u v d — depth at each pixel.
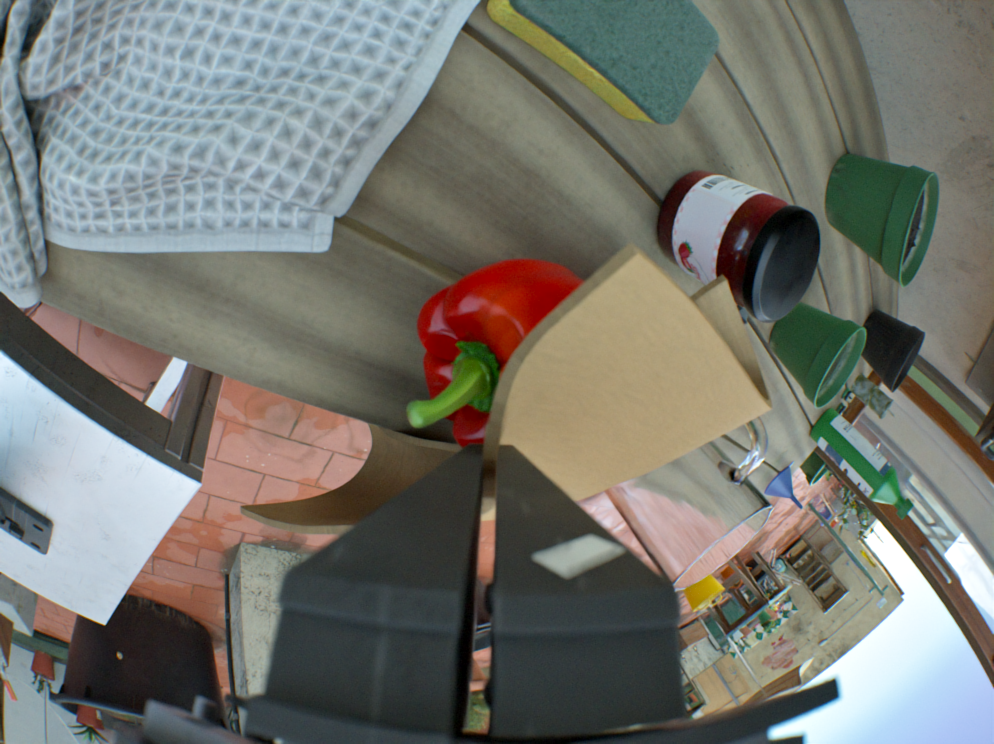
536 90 0.160
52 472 0.208
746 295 0.175
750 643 6.411
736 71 0.177
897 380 0.433
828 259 0.316
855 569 5.347
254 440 0.911
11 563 0.222
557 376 0.126
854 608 4.996
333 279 0.181
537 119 0.169
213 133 0.105
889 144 0.266
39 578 0.251
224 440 0.878
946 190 0.224
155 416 0.275
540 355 0.112
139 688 0.765
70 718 0.879
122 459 0.234
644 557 2.376
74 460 0.214
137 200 0.116
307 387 0.208
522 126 0.169
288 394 0.206
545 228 0.204
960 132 0.148
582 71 0.146
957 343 0.385
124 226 0.122
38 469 0.200
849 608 5.086
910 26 0.113
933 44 0.104
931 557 0.412
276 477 0.999
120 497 0.250
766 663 5.947
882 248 0.217
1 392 0.156
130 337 0.153
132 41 0.080
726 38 0.162
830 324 0.279
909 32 0.119
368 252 0.180
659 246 0.235
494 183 0.181
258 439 0.914
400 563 0.056
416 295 0.201
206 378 0.372
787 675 4.362
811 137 0.222
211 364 0.179
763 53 0.172
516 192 0.187
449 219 0.185
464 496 0.086
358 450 1.043
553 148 0.180
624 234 0.222
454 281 0.207
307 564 0.052
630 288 0.098
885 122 0.244
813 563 5.883
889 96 0.208
